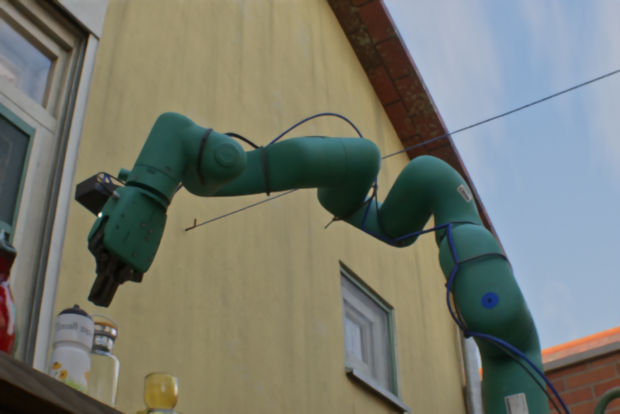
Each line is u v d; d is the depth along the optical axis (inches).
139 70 100.13
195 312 94.06
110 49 96.02
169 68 106.52
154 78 102.57
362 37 172.61
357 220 57.67
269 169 54.89
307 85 145.47
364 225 57.63
